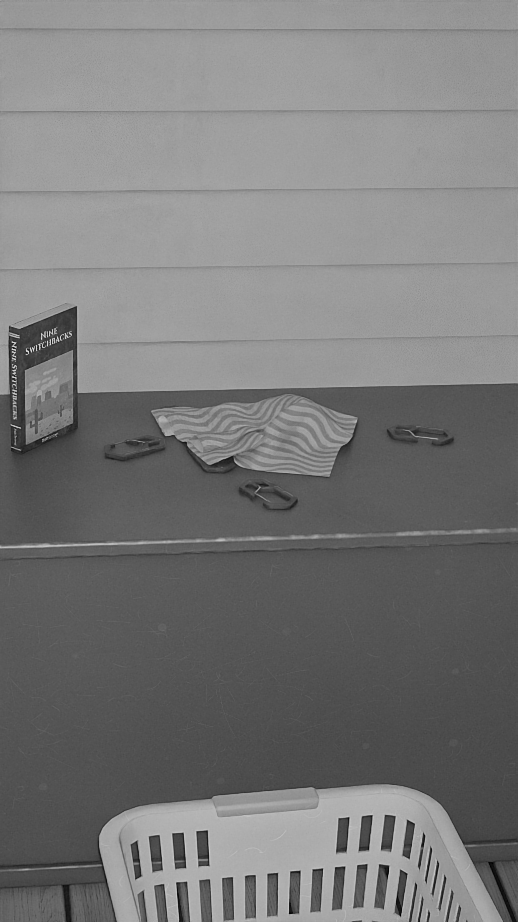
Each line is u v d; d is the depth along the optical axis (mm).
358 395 3017
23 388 2752
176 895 2493
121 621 2631
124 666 2658
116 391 3063
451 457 2823
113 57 2863
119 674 2662
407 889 2521
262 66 2896
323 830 2510
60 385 2816
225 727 2716
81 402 2959
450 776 2796
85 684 2661
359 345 3090
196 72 2886
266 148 2945
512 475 2775
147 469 2755
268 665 2687
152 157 2927
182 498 2675
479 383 3138
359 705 2731
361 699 2727
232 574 2626
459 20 2905
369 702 2731
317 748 2749
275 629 2667
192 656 2666
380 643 2697
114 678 2664
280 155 2951
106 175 2927
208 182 2951
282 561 2628
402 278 3055
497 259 3059
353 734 2748
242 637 2665
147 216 2962
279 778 2760
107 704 2678
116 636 2639
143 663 2660
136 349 3044
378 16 2888
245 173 2954
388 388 3046
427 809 2484
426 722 2756
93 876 2773
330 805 2502
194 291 3018
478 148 2988
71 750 2698
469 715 2760
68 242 2960
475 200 3021
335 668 2703
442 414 2962
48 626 2620
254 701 2706
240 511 2645
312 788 2514
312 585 2648
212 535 2579
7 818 2727
